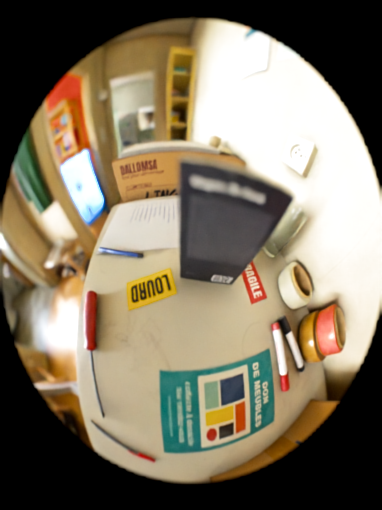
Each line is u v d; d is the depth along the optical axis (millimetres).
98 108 550
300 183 171
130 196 352
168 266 213
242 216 91
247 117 262
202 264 158
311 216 161
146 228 269
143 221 284
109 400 61
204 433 52
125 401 70
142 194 362
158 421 61
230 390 96
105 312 144
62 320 509
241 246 120
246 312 171
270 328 151
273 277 216
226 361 125
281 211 78
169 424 60
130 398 75
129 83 1075
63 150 593
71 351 398
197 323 158
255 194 74
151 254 226
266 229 96
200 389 99
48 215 411
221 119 426
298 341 126
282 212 78
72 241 694
